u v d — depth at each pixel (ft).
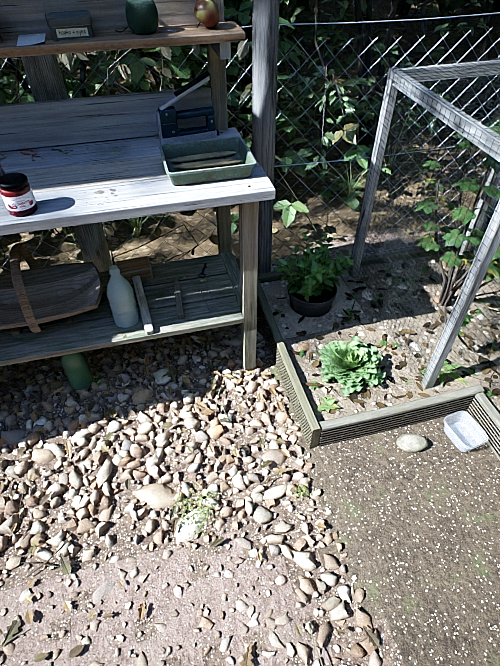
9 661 3.523
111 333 4.704
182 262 5.537
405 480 4.549
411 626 3.682
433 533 4.192
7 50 3.429
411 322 5.771
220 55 3.846
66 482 4.567
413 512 4.326
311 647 3.614
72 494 4.471
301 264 5.328
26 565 4.011
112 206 3.608
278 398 5.278
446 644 3.598
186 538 4.163
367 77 8.601
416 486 4.505
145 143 4.412
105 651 3.569
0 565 4.036
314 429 4.550
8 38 3.594
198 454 4.742
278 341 5.376
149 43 3.625
